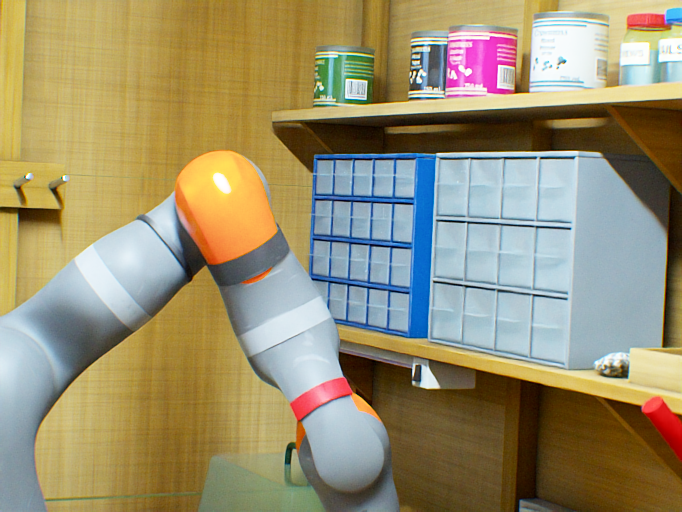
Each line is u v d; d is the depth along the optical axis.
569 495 2.625
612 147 2.544
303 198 3.208
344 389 2.282
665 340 2.413
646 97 2.068
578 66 2.349
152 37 3.055
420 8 3.110
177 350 3.107
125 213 3.048
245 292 2.285
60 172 2.928
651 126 2.220
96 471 3.048
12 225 2.916
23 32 2.908
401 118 2.779
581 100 2.196
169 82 3.074
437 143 3.038
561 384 2.222
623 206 2.301
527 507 2.647
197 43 3.094
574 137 2.638
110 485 3.062
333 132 3.094
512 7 2.816
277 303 2.291
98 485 3.051
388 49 3.223
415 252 2.681
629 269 2.310
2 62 2.894
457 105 2.492
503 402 2.810
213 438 3.149
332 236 2.962
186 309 3.111
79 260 2.321
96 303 2.289
